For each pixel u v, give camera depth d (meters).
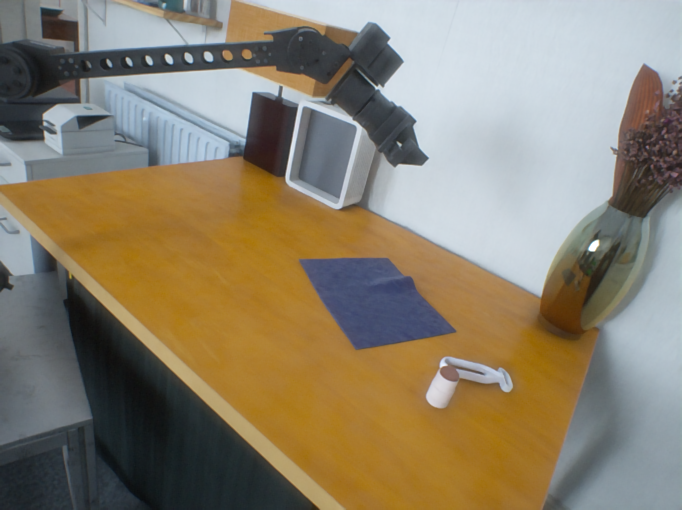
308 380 0.670
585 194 1.014
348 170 1.229
